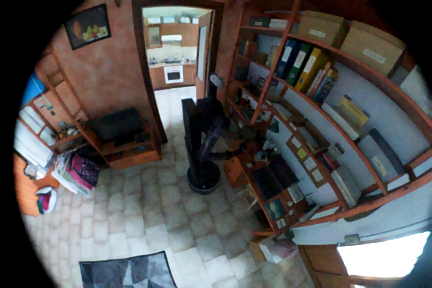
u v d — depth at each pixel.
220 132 0.769
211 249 1.273
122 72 0.872
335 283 0.704
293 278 1.095
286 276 1.118
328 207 0.821
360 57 0.251
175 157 1.979
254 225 1.546
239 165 1.317
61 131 0.714
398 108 0.243
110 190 1.373
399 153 0.287
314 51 0.440
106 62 0.678
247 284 1.041
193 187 1.490
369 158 0.370
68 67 0.414
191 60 3.316
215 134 0.775
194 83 3.673
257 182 1.113
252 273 1.138
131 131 1.344
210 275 1.068
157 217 1.368
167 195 1.580
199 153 0.881
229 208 1.644
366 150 0.382
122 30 0.527
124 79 0.947
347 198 0.509
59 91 0.485
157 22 1.726
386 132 0.350
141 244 1.103
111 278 0.687
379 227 0.391
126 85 1.016
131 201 1.389
